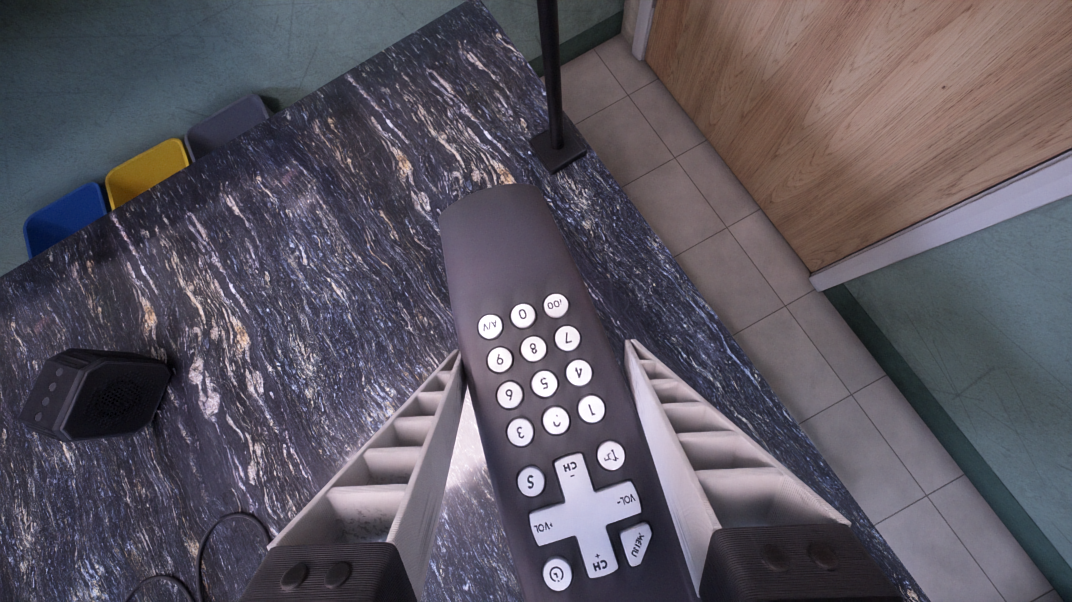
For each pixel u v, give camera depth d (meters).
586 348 0.133
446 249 0.151
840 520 0.071
